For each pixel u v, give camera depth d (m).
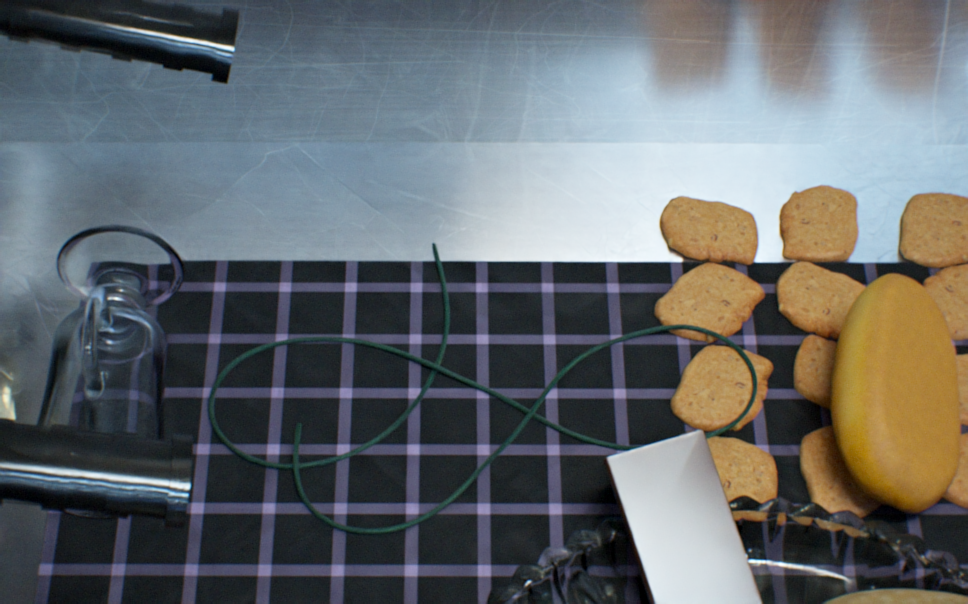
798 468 1.089
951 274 1.171
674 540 1.012
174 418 1.107
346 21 1.166
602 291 1.168
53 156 1.235
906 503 1.041
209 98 1.214
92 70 1.195
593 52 1.186
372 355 1.136
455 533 1.060
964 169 1.235
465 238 1.195
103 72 1.196
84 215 1.204
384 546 1.055
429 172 1.229
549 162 1.235
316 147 1.241
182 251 1.186
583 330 1.149
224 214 1.205
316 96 1.213
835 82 1.206
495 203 1.213
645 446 1.025
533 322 1.153
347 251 1.187
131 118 1.227
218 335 1.144
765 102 1.219
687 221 1.195
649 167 1.233
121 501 0.790
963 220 1.199
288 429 1.103
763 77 1.202
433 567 1.047
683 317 1.148
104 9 0.952
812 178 1.229
